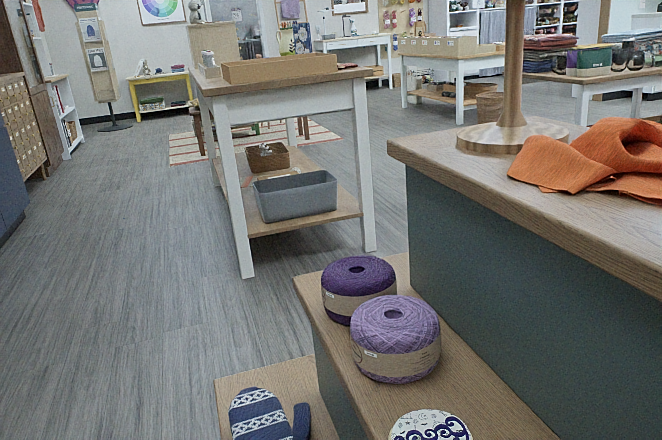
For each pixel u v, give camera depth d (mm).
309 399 946
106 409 1658
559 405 497
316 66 2208
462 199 606
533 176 510
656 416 382
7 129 3766
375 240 2587
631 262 353
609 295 406
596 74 2798
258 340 1950
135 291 2423
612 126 488
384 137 5034
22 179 3572
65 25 7187
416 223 751
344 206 2615
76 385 1790
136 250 2895
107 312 2257
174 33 7629
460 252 636
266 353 1868
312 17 8138
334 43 7827
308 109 2289
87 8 6446
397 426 532
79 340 2062
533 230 453
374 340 593
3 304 2418
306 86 2254
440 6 8234
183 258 2732
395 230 2830
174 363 1860
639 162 470
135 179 4380
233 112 2197
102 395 1726
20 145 3989
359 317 629
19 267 2817
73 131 5994
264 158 3343
